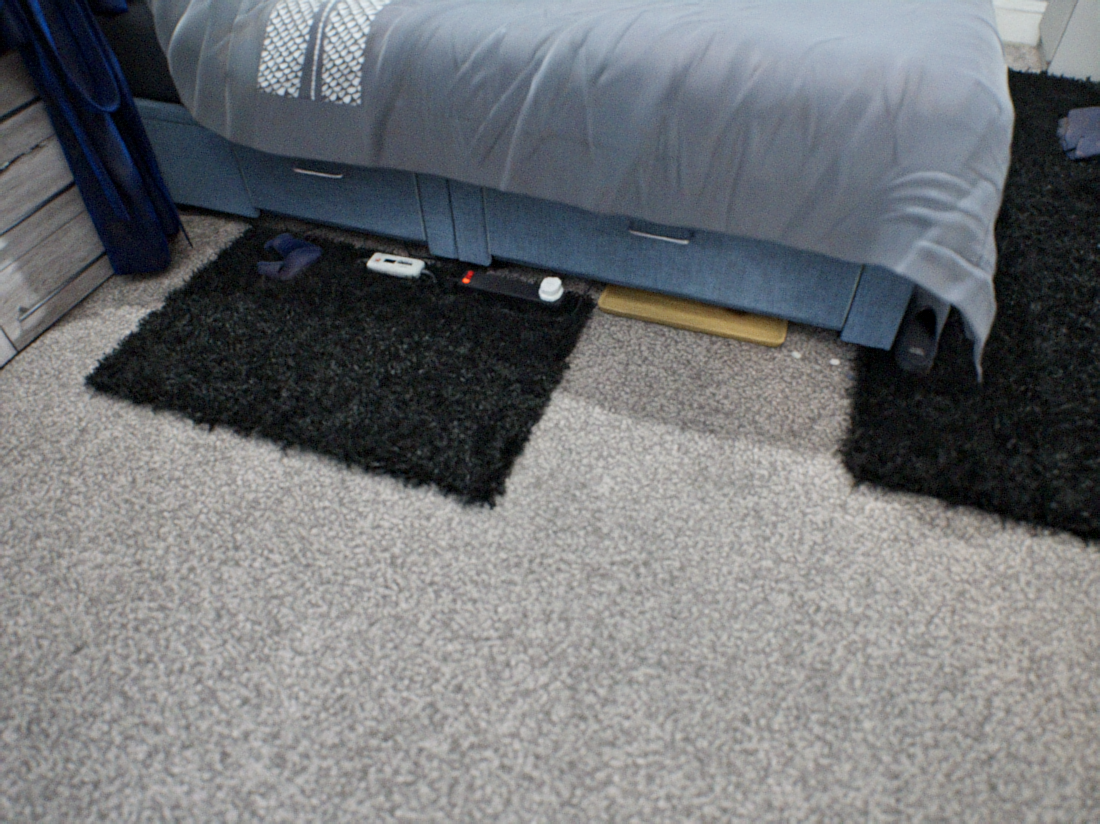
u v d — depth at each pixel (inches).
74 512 55.00
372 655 47.22
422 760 42.86
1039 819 40.09
